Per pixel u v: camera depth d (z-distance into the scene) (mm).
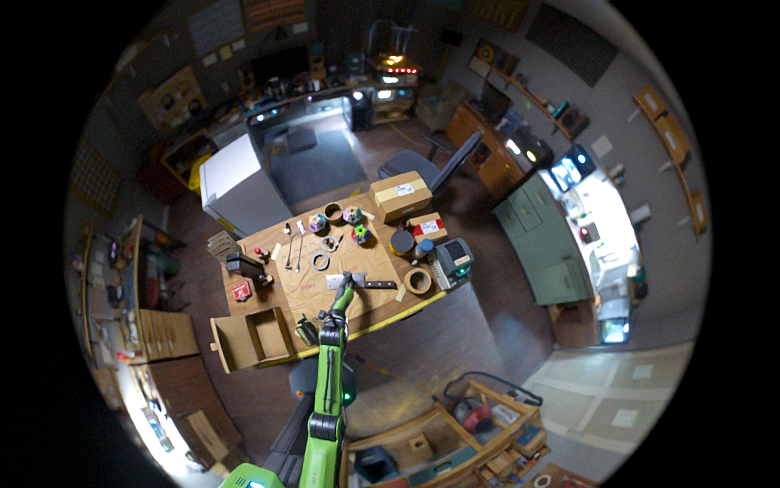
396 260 786
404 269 778
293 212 1697
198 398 599
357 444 905
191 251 1348
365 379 1277
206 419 508
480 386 1168
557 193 1164
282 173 1836
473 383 1266
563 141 1146
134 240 542
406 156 1513
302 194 1778
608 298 985
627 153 507
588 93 599
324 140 2081
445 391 1270
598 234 897
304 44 1014
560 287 1291
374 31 1227
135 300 416
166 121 757
